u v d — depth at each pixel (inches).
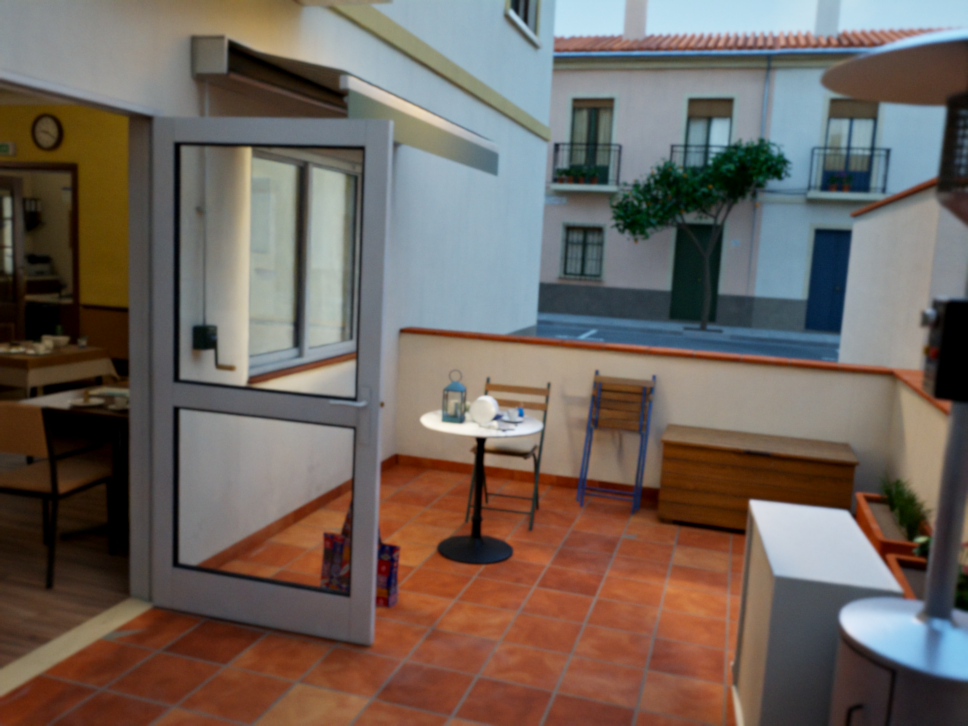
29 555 164.32
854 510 210.22
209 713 113.77
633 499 210.74
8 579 152.85
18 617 138.35
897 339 238.65
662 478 202.91
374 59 209.15
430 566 169.73
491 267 323.78
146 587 146.28
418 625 143.37
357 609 134.13
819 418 210.22
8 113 273.82
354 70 199.34
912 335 219.08
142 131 136.58
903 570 137.45
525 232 369.34
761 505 121.53
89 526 181.91
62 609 142.11
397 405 244.26
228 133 130.41
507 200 336.93
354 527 132.57
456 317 288.65
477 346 234.92
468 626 143.88
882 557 148.53
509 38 319.33
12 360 219.22
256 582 138.53
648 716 118.84
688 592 163.59
